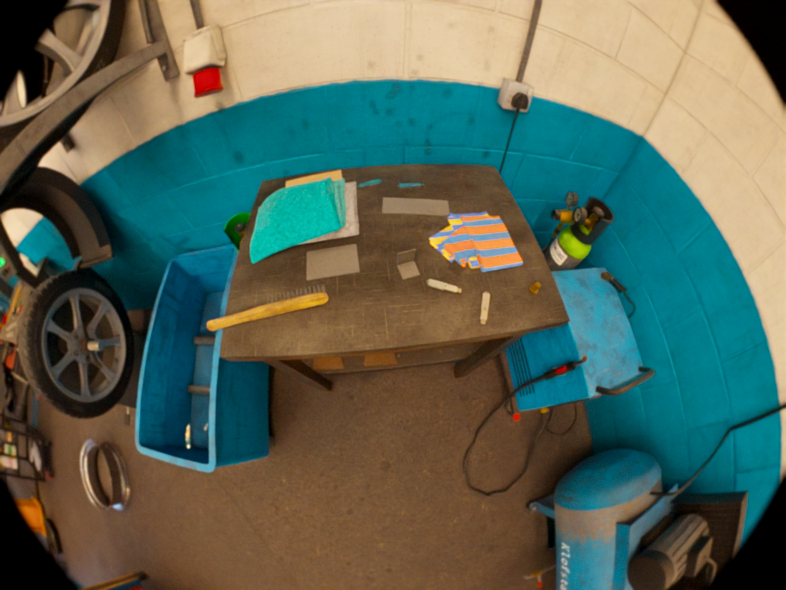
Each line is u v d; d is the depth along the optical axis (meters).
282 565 0.722
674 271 0.594
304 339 0.483
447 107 0.616
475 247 0.580
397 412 1.177
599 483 0.539
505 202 0.686
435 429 1.135
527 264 0.578
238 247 0.897
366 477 1.015
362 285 0.543
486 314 0.507
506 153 0.695
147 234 0.819
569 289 0.766
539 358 0.882
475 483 0.990
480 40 0.426
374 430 1.132
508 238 0.598
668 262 0.621
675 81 0.319
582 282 0.781
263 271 0.558
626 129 0.598
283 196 0.610
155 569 0.457
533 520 0.851
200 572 0.573
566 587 0.374
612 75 0.425
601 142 0.675
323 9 0.336
